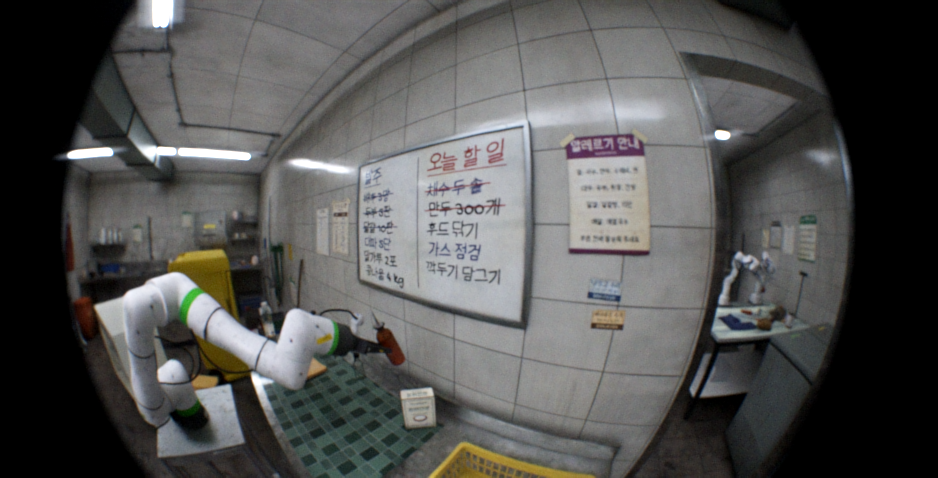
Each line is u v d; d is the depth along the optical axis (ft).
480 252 2.208
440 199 2.466
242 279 10.262
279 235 6.969
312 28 2.296
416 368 2.842
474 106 2.225
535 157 1.901
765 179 2.883
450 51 2.380
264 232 9.442
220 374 3.584
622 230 1.501
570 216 1.745
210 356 3.509
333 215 3.983
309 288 5.046
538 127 1.865
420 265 2.658
